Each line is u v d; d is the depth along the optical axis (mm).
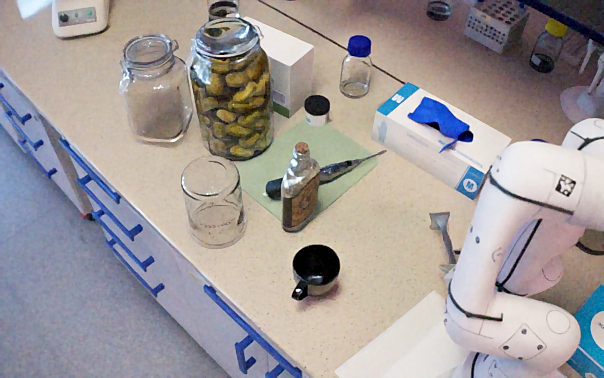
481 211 573
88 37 1389
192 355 1783
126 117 1201
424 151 1087
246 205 1058
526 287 700
